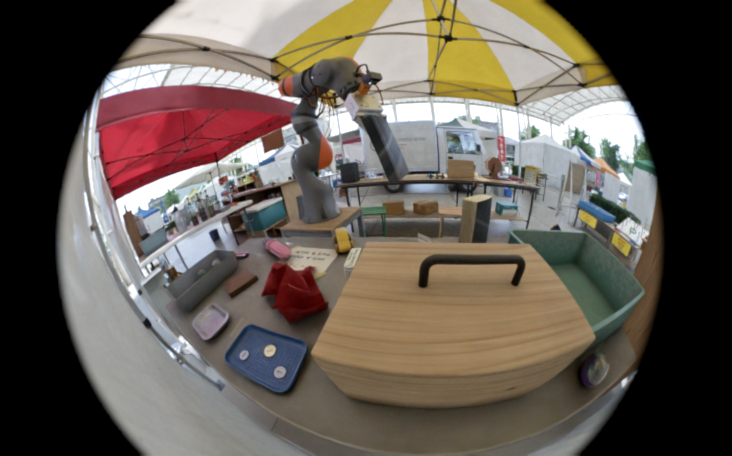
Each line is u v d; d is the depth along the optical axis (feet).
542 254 0.992
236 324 1.049
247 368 0.717
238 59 1.774
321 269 1.630
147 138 3.180
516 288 0.428
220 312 1.119
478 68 3.697
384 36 3.197
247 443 0.625
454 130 10.870
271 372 0.715
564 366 0.192
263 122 8.513
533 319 0.305
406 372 0.307
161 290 1.755
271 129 8.676
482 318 0.379
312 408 0.555
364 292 0.565
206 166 17.521
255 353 0.822
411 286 0.557
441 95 5.741
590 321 0.365
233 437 0.575
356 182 7.065
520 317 0.332
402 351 0.356
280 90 1.787
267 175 30.377
